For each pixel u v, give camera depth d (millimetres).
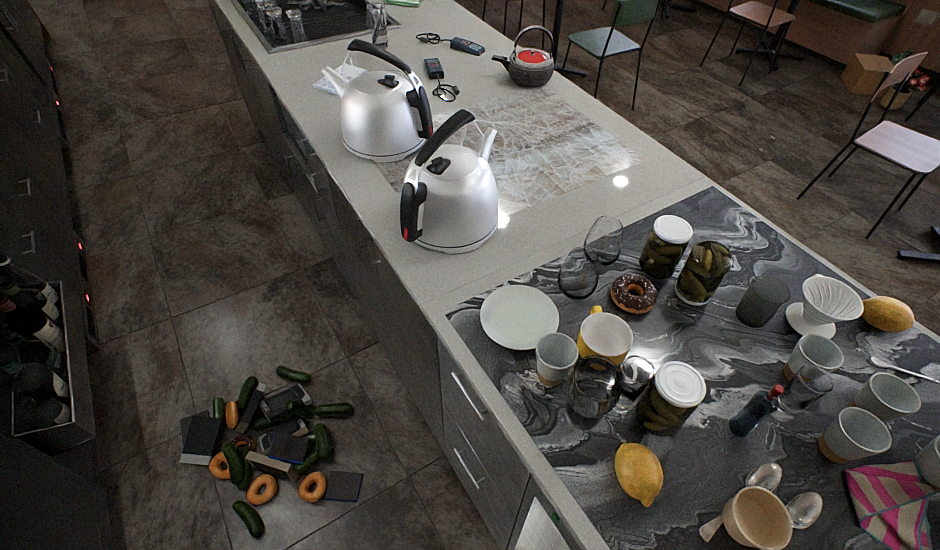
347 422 1921
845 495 843
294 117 1553
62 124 3080
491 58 1728
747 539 736
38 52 3347
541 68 1682
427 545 1646
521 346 996
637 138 1560
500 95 1698
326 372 2063
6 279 1523
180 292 2304
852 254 2700
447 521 1699
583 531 786
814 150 3382
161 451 1812
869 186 3130
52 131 2809
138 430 1860
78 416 1459
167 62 3759
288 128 2136
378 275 1520
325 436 1794
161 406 1927
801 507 822
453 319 1052
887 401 923
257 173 2920
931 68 4103
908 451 902
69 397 1515
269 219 2662
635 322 1070
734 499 766
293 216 2687
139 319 2192
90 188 2758
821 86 4024
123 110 3293
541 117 1613
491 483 1298
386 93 1316
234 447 1733
